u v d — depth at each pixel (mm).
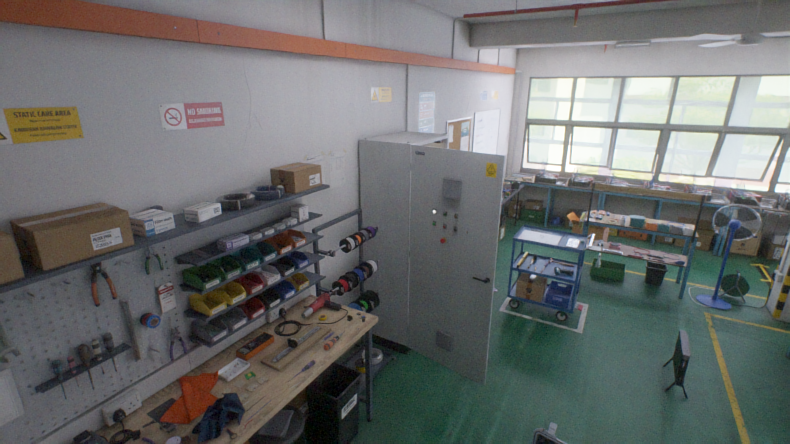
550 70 7161
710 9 4068
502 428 3025
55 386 1661
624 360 3789
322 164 3112
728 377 3591
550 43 4843
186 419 1946
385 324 3859
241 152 2443
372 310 3531
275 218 2685
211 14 2143
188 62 2075
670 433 3007
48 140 1632
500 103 6953
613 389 3427
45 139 1623
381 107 3710
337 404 2621
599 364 3730
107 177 1836
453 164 2988
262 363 2336
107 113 1797
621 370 3656
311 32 2793
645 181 6724
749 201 5822
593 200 7374
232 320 2352
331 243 3374
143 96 1914
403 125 4122
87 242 1543
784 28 3853
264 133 2573
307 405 2868
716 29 4084
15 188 1571
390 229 3532
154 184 2022
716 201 6018
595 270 5451
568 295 4617
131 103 1874
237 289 2370
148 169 1986
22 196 1592
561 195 7627
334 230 3382
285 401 2085
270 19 2477
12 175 1558
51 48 1599
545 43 4867
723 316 4536
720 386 3483
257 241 2339
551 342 4039
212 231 2280
